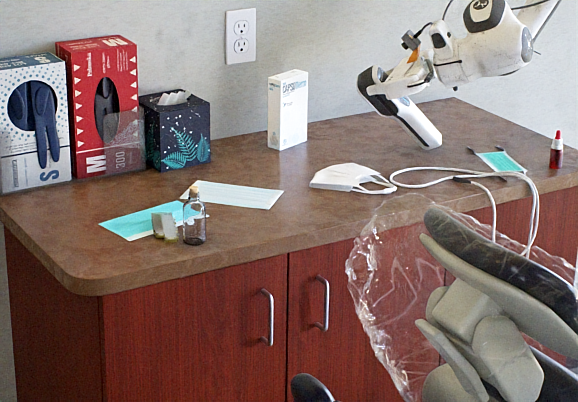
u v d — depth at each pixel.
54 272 2.133
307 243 2.254
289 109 2.627
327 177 2.469
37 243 2.189
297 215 2.317
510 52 2.424
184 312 2.199
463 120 2.837
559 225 2.608
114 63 2.419
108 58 2.409
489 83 3.046
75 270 2.089
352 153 2.628
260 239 2.215
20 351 2.577
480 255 1.205
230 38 2.634
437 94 2.975
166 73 2.591
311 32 2.738
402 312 2.463
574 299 1.164
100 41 2.445
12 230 2.298
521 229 2.555
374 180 2.480
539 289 1.162
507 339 1.225
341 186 2.451
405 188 2.448
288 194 2.412
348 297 2.380
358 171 2.492
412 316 2.481
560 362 2.753
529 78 3.107
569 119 3.224
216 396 2.297
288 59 2.731
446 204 2.394
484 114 2.879
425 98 2.961
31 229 2.244
